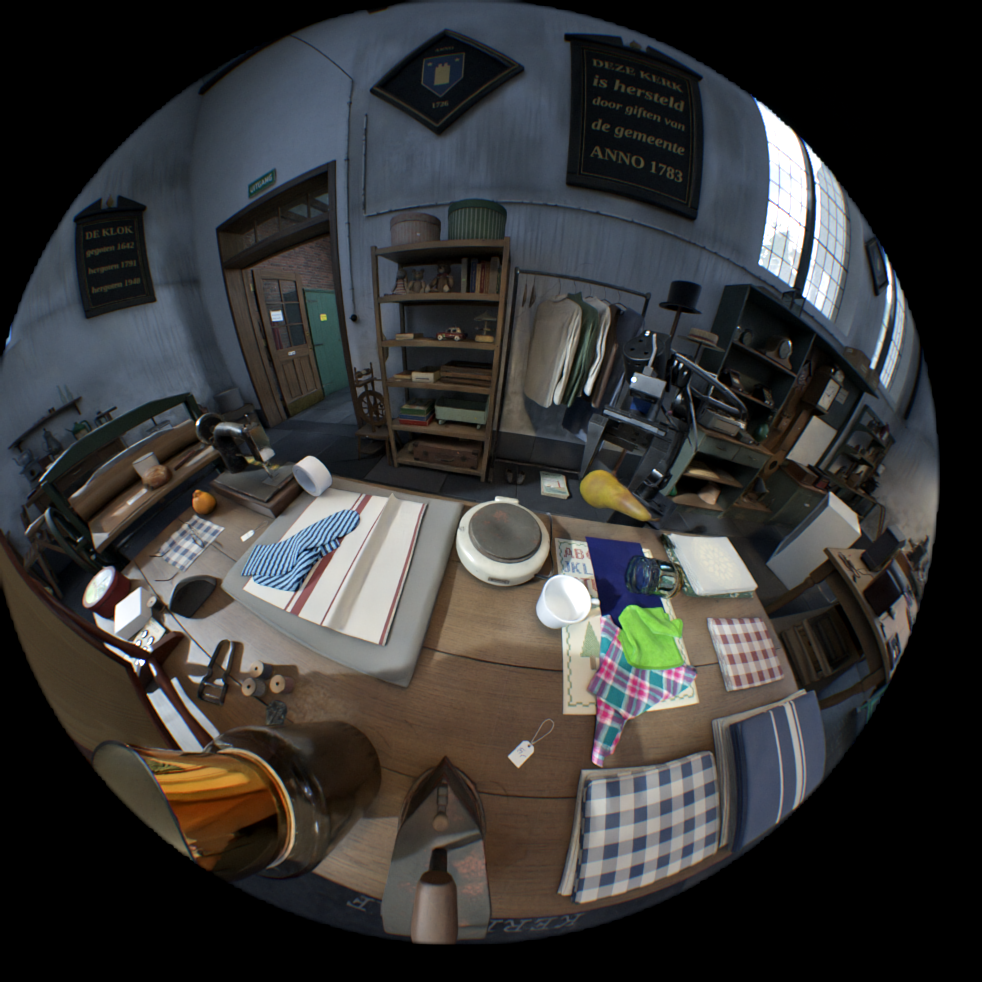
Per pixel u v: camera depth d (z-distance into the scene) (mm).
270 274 1846
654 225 776
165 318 1162
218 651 224
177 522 420
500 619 353
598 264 1053
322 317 3074
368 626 312
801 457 1152
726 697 174
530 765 170
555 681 265
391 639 302
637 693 217
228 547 400
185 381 1633
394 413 2117
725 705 164
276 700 199
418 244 915
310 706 208
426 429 1662
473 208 771
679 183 522
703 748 125
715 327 976
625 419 279
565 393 1316
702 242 714
